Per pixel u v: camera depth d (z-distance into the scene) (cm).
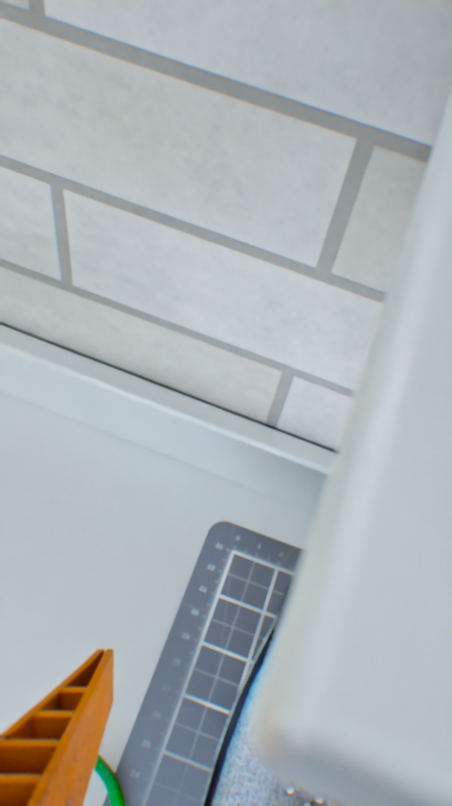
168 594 35.0
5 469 37.7
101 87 23.4
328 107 21.1
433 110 20.1
